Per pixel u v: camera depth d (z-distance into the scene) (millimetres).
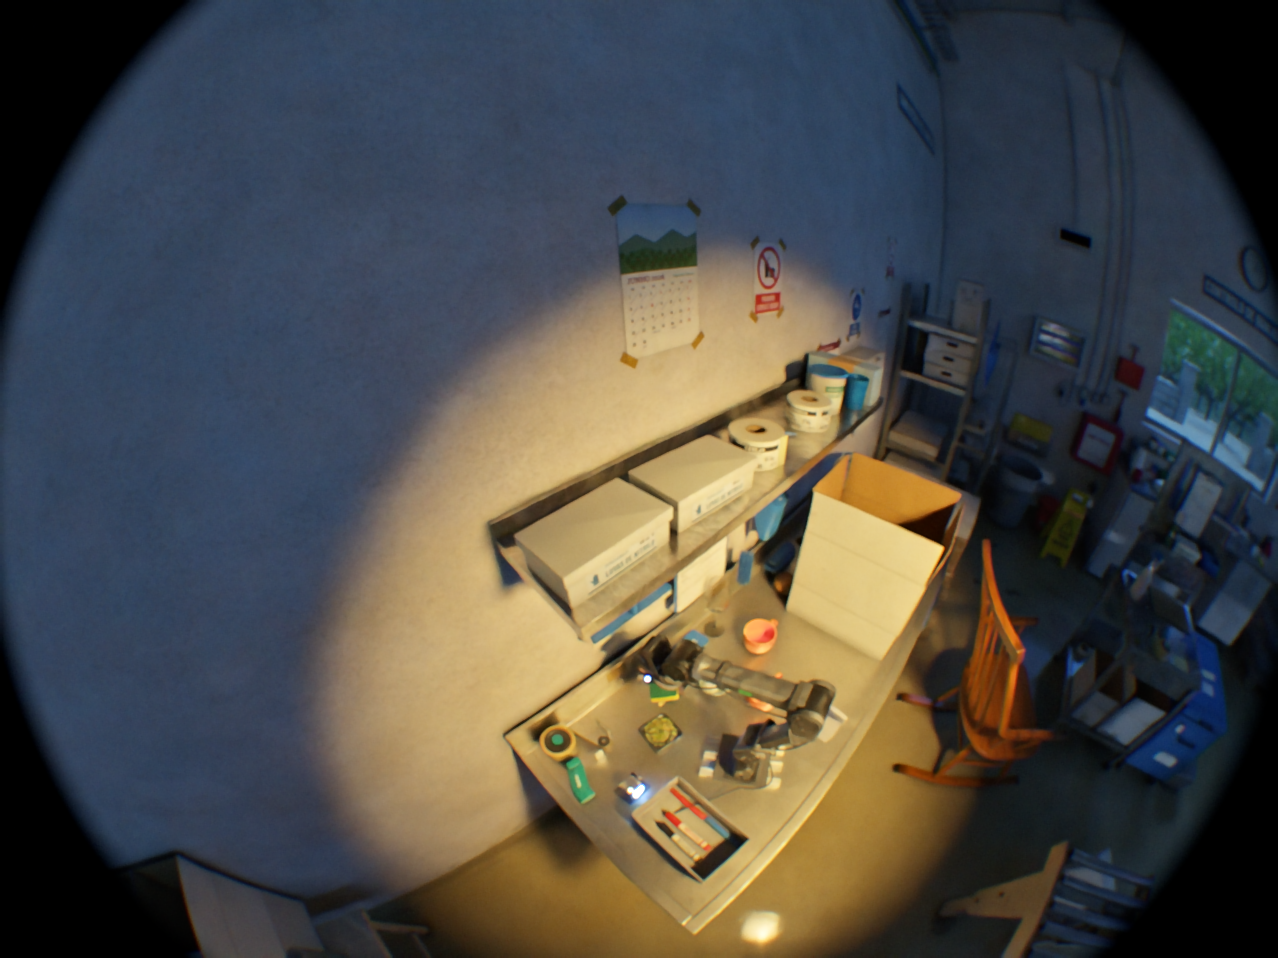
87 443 163
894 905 787
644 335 763
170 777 256
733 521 708
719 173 720
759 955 743
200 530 327
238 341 310
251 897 312
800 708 600
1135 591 918
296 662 476
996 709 1107
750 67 629
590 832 736
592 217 586
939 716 1502
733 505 743
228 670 380
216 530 346
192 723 319
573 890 1037
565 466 754
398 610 601
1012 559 2313
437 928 791
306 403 404
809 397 1014
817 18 666
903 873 900
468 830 968
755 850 672
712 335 903
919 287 2188
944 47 1395
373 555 542
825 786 783
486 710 836
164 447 265
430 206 416
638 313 732
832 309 1300
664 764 898
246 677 407
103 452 188
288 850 477
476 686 788
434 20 258
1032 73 984
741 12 526
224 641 373
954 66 1465
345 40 203
